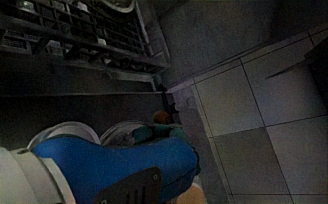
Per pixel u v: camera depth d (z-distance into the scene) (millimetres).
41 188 56
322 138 488
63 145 73
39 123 288
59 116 319
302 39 493
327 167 487
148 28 718
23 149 68
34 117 285
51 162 67
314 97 489
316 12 338
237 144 622
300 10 303
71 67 597
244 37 535
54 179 62
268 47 541
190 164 116
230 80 616
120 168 85
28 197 50
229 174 649
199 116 686
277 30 374
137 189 86
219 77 637
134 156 95
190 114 708
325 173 491
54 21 363
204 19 601
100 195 72
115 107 443
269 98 552
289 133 531
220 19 571
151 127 171
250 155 601
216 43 585
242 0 529
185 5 637
